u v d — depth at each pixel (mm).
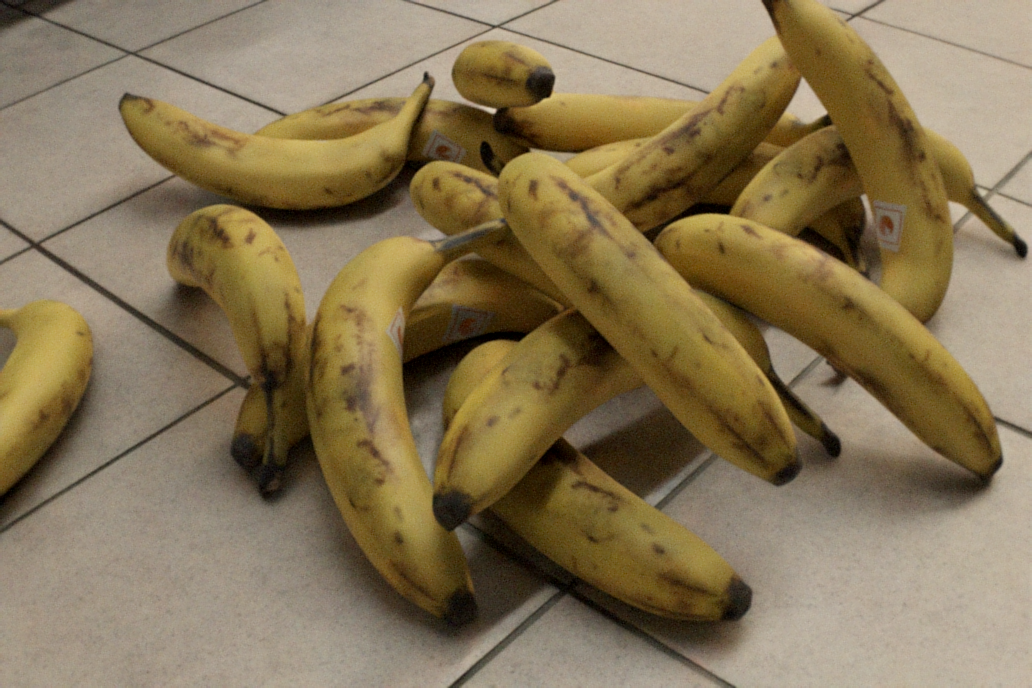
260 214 702
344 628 451
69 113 833
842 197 610
